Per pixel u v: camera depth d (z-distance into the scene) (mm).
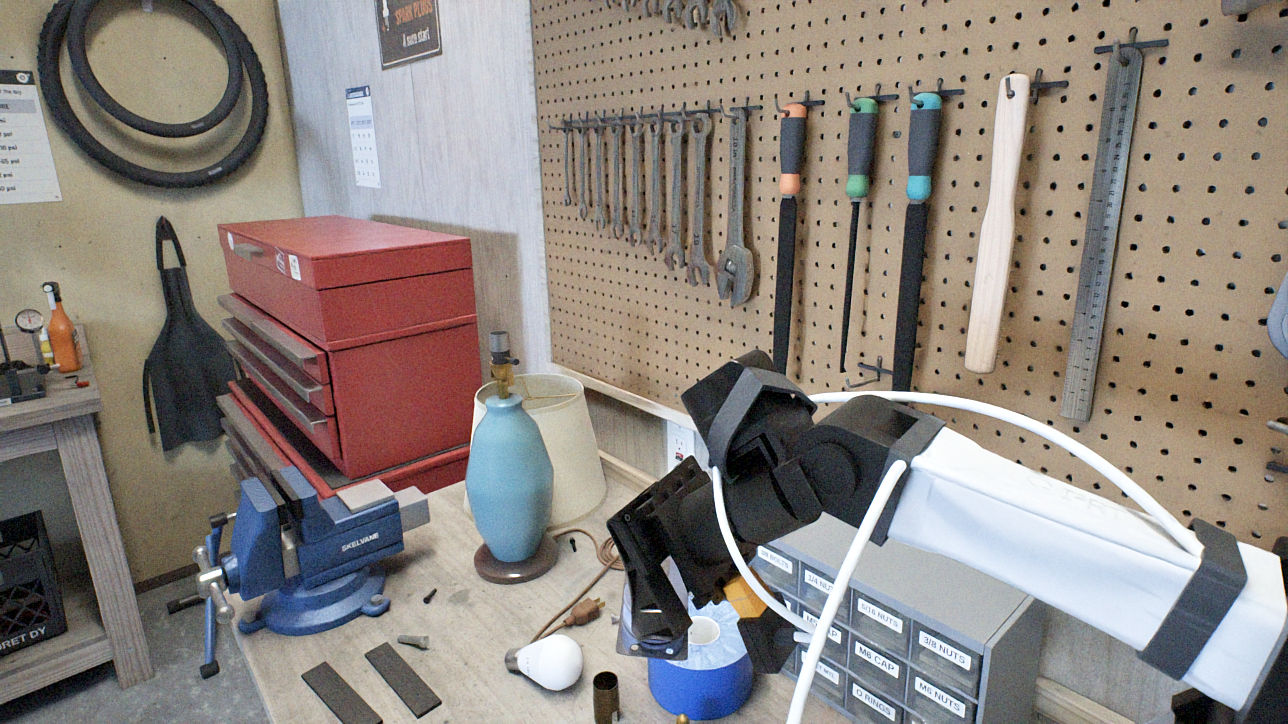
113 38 2308
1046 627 792
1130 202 637
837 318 904
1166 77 600
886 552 797
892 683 751
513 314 1618
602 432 1422
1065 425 715
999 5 690
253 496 946
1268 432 591
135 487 2570
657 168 1086
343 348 1306
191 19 2439
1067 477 726
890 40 782
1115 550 346
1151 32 602
